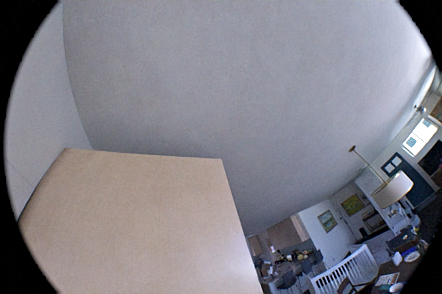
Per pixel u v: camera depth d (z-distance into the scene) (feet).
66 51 0.529
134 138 1.485
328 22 0.948
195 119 1.571
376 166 10.366
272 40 1.089
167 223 0.804
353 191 12.834
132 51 0.840
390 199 2.102
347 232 11.580
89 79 0.819
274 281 6.578
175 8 0.703
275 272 8.010
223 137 1.903
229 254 0.763
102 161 0.934
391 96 2.425
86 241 0.446
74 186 0.639
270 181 3.502
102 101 1.026
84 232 0.476
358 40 1.115
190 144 1.830
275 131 2.104
